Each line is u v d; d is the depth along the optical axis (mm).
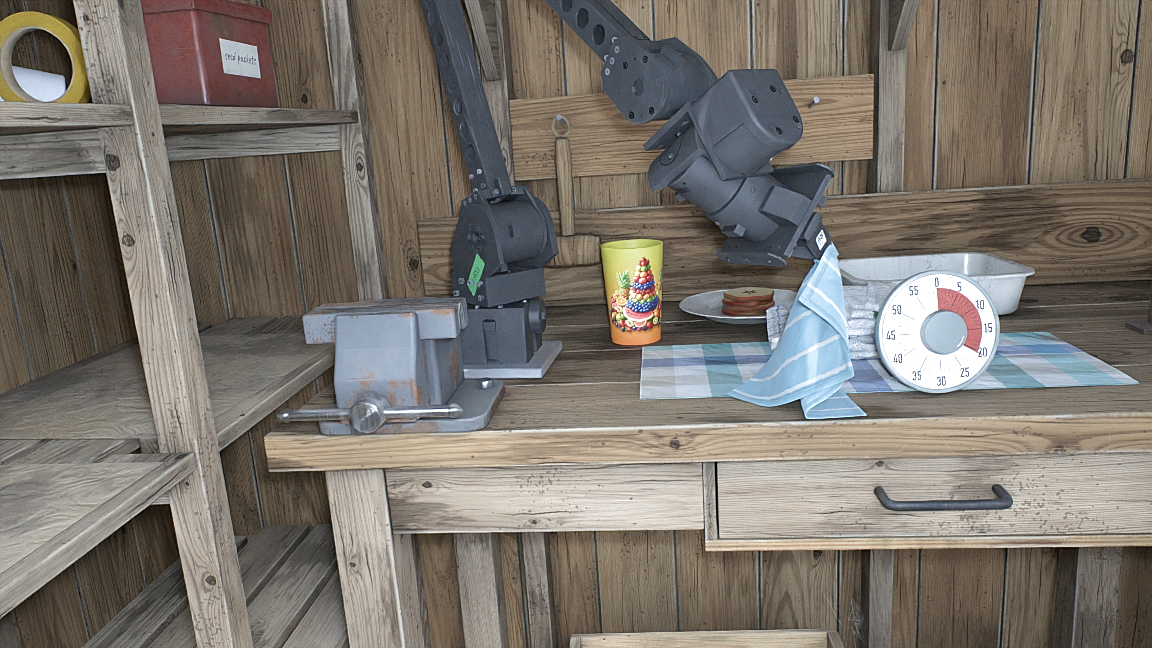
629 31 756
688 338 1090
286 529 1460
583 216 1289
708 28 1279
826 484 828
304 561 1344
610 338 1117
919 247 1251
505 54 1262
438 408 721
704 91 735
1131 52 1230
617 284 1058
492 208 934
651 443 790
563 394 897
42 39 1235
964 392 820
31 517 664
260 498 1548
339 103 1256
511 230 926
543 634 1487
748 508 843
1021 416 751
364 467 826
